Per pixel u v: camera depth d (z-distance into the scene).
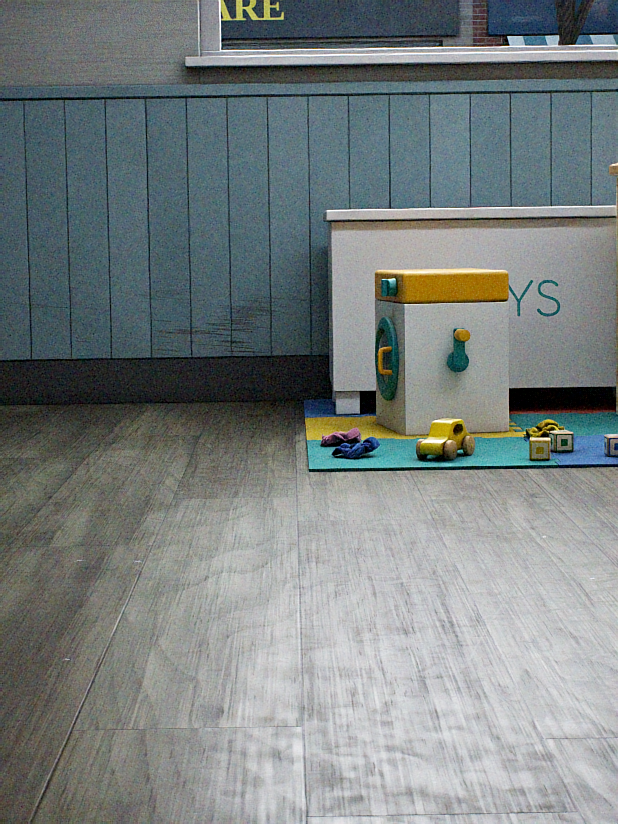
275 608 1.844
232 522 2.395
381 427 3.473
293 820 1.179
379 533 2.290
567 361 3.707
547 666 1.582
